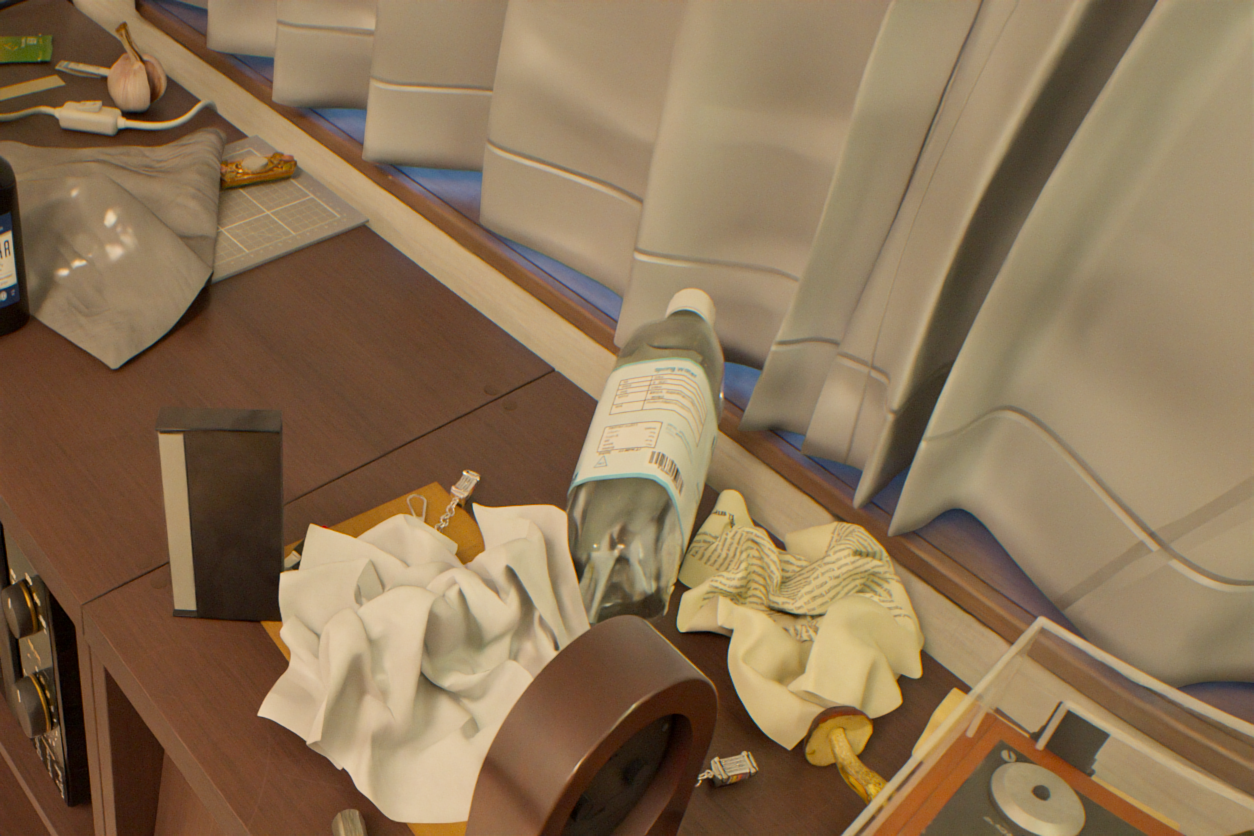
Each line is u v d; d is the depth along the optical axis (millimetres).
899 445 708
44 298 905
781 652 638
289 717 637
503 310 977
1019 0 594
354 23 1022
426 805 608
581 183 869
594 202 869
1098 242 626
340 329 899
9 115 1111
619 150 840
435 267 1030
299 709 643
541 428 823
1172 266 604
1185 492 600
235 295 927
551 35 829
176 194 987
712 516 716
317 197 1023
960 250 639
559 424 827
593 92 831
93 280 900
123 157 1060
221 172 1021
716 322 810
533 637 649
